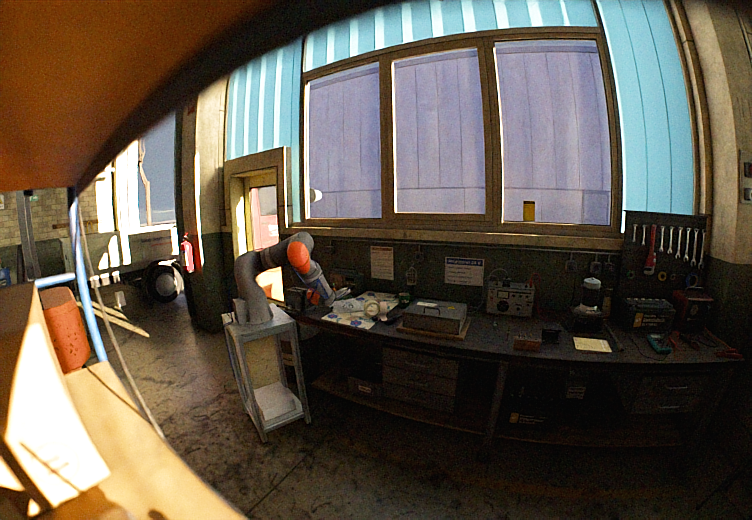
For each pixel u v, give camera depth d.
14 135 0.099
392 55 2.084
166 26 0.077
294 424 1.816
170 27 0.079
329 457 1.520
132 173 5.260
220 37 0.098
